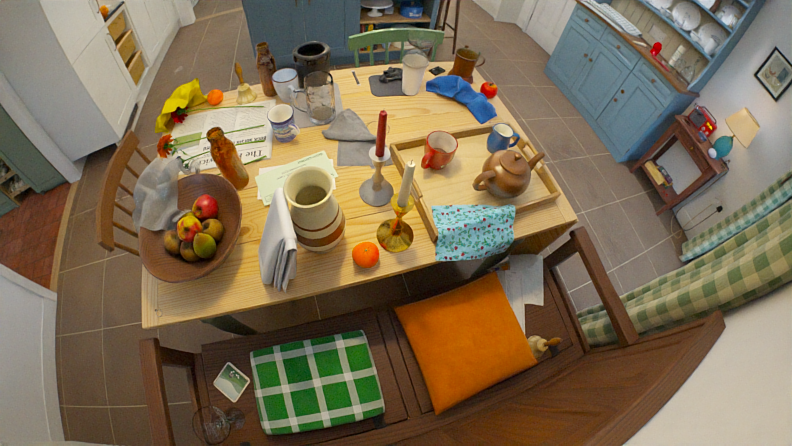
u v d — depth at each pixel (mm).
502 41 2896
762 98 933
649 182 2120
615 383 528
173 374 1100
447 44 2666
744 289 411
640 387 418
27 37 555
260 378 760
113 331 1118
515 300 1019
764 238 395
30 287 869
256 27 1687
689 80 1503
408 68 920
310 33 1891
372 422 786
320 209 556
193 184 676
